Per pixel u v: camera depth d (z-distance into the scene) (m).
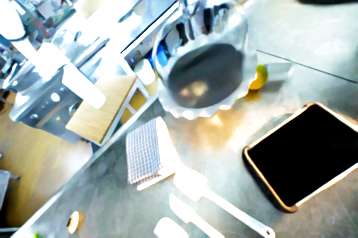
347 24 0.422
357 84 0.339
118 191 0.463
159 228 0.355
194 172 0.376
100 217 0.443
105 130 0.683
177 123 0.499
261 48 0.510
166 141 0.447
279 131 0.326
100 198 0.478
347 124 0.280
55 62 0.589
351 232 0.240
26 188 2.202
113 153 0.554
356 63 0.362
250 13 0.630
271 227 0.282
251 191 0.322
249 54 0.363
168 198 0.388
